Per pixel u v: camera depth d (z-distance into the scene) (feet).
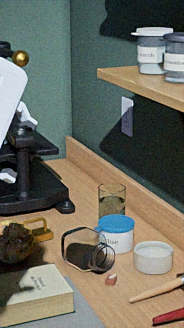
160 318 4.097
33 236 5.071
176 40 4.260
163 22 5.337
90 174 7.135
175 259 5.130
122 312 4.346
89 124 7.269
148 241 5.120
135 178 6.257
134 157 6.218
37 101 7.579
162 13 5.334
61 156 7.913
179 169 5.387
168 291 4.624
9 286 4.357
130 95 6.130
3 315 4.146
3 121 2.744
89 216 6.026
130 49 6.005
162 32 4.625
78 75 7.413
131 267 4.997
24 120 2.897
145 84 4.370
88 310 4.356
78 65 7.372
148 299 4.514
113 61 6.413
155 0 5.422
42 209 6.207
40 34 7.361
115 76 4.746
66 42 7.516
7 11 7.132
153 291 4.488
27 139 5.756
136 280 4.789
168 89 4.187
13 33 7.230
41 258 5.161
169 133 5.477
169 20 5.237
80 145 7.369
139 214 6.015
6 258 4.970
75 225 5.817
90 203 6.358
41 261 5.108
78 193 6.641
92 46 6.894
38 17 7.294
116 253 5.220
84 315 4.293
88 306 4.407
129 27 5.967
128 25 5.982
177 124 5.324
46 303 4.248
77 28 7.256
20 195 5.955
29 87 7.489
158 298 4.527
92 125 7.184
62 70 7.596
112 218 5.369
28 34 7.304
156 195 5.863
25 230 4.988
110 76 4.834
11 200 5.973
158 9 5.391
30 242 5.012
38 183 6.420
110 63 6.491
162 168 5.682
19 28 7.241
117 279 4.806
